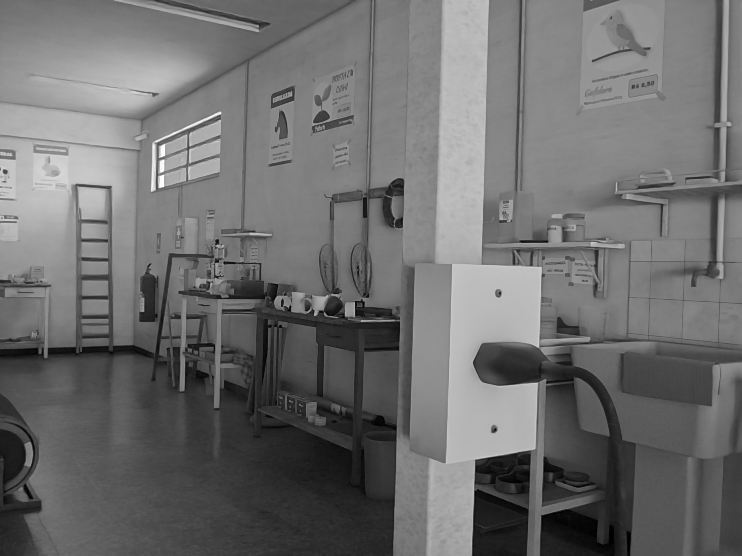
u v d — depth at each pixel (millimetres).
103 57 6258
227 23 5333
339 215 4911
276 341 5191
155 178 8618
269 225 5831
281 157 5667
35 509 3187
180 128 7737
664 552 2417
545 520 3261
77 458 4050
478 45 471
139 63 6428
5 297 7834
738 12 2573
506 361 409
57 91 7556
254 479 3772
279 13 5069
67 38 5735
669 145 2808
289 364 5495
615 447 360
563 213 3258
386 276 4429
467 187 468
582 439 3144
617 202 3012
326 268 4834
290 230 5518
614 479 359
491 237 3653
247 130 6235
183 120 7659
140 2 4964
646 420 2305
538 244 3062
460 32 462
